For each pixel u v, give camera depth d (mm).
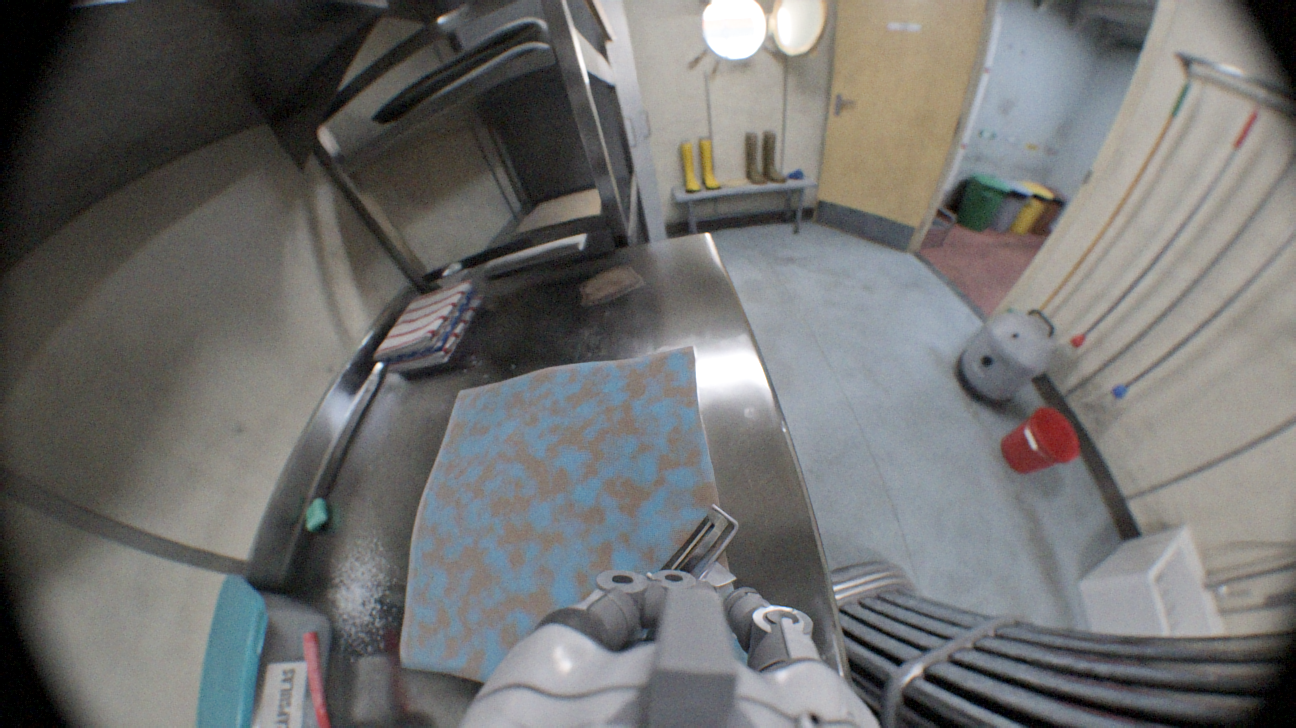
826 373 1254
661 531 185
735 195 2134
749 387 248
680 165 1924
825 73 1313
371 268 389
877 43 915
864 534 808
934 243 1717
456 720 105
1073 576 405
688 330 306
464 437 267
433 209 544
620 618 79
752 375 255
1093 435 575
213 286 136
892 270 1645
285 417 229
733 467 206
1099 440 543
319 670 89
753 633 89
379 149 279
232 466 148
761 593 149
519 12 487
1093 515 476
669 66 1348
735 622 106
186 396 105
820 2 761
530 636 58
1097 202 415
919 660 218
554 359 316
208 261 125
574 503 207
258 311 198
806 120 1606
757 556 164
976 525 690
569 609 74
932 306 1382
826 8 769
